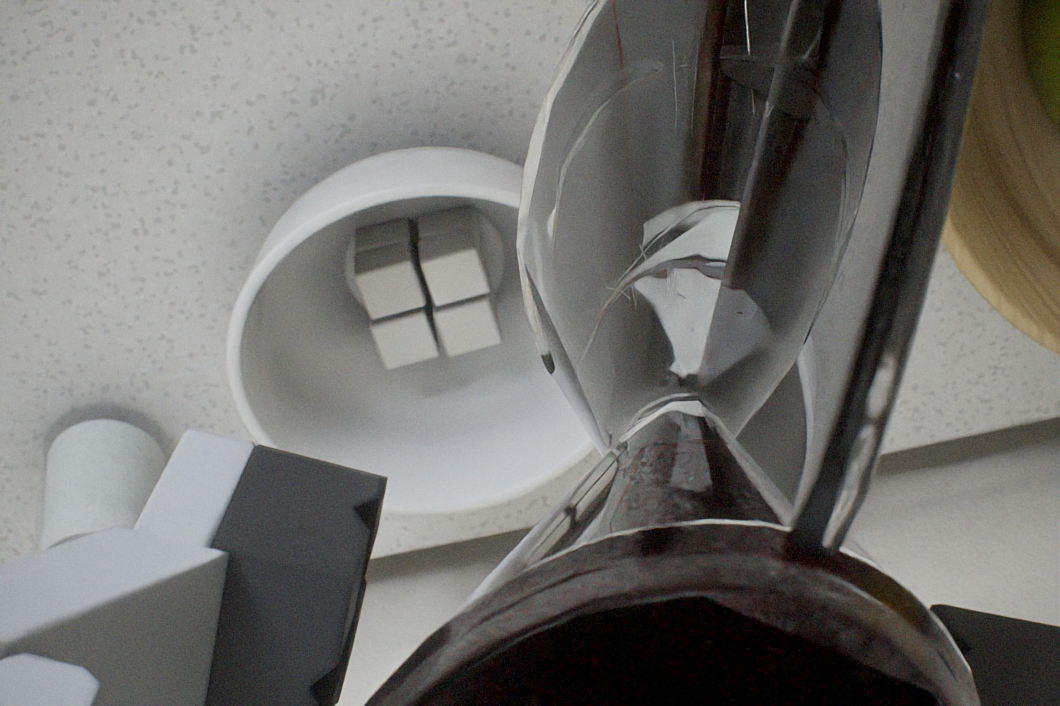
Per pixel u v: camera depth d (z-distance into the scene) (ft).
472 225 1.710
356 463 1.766
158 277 1.774
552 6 1.649
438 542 2.019
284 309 1.739
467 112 1.704
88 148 1.681
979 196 1.630
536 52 1.675
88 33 1.611
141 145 1.685
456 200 1.732
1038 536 1.980
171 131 1.680
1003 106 1.671
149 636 0.379
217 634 0.402
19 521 1.937
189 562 0.384
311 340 1.773
